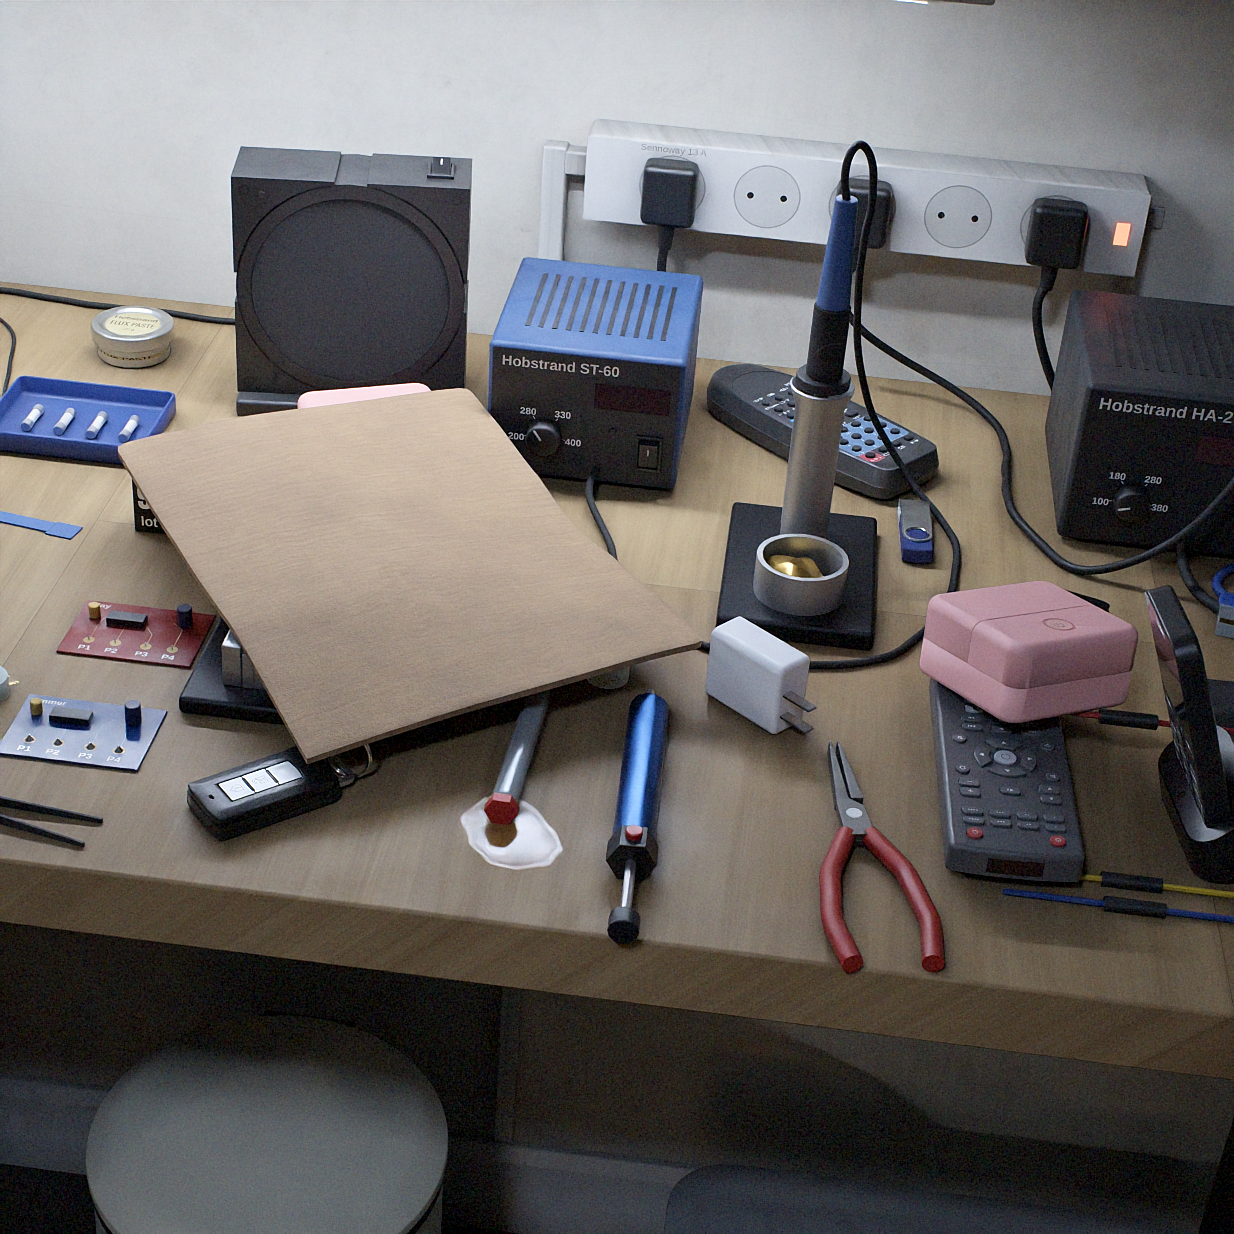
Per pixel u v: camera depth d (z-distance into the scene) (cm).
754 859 100.3
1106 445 123.0
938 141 135.7
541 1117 185.3
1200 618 121.0
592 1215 189.0
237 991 181.5
